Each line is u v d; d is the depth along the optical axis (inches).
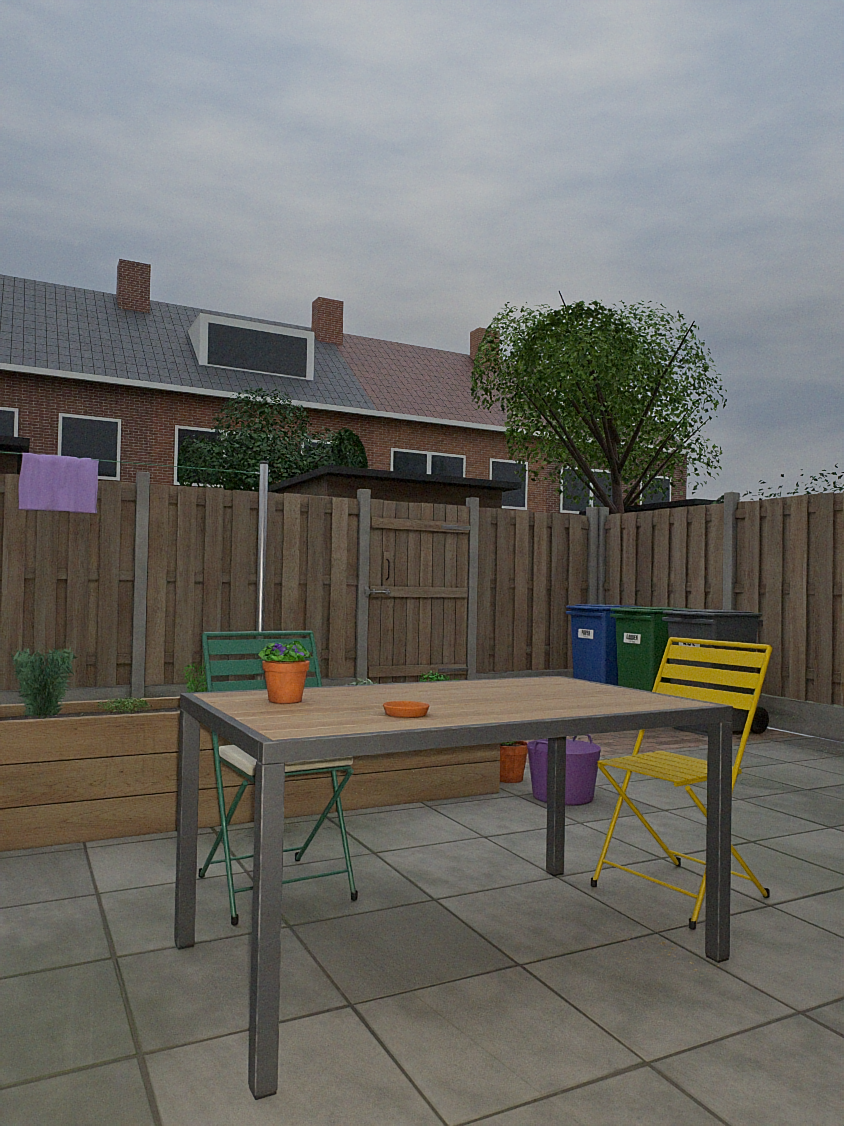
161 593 242.87
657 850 128.04
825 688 228.90
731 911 104.38
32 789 123.27
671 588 284.26
